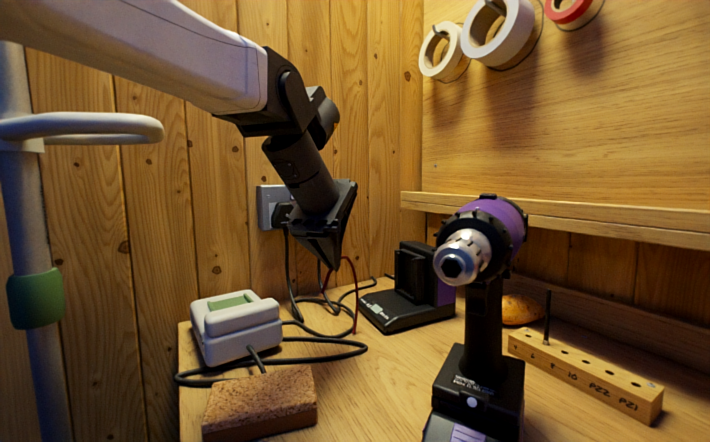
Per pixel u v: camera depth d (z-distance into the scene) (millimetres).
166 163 538
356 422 335
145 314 543
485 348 288
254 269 636
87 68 473
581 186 507
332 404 361
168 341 565
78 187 480
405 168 823
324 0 663
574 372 384
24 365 467
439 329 533
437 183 786
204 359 416
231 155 593
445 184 762
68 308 487
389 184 799
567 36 509
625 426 326
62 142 389
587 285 541
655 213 344
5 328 452
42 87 450
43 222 358
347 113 716
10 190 335
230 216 602
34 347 358
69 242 481
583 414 343
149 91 517
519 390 284
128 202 515
